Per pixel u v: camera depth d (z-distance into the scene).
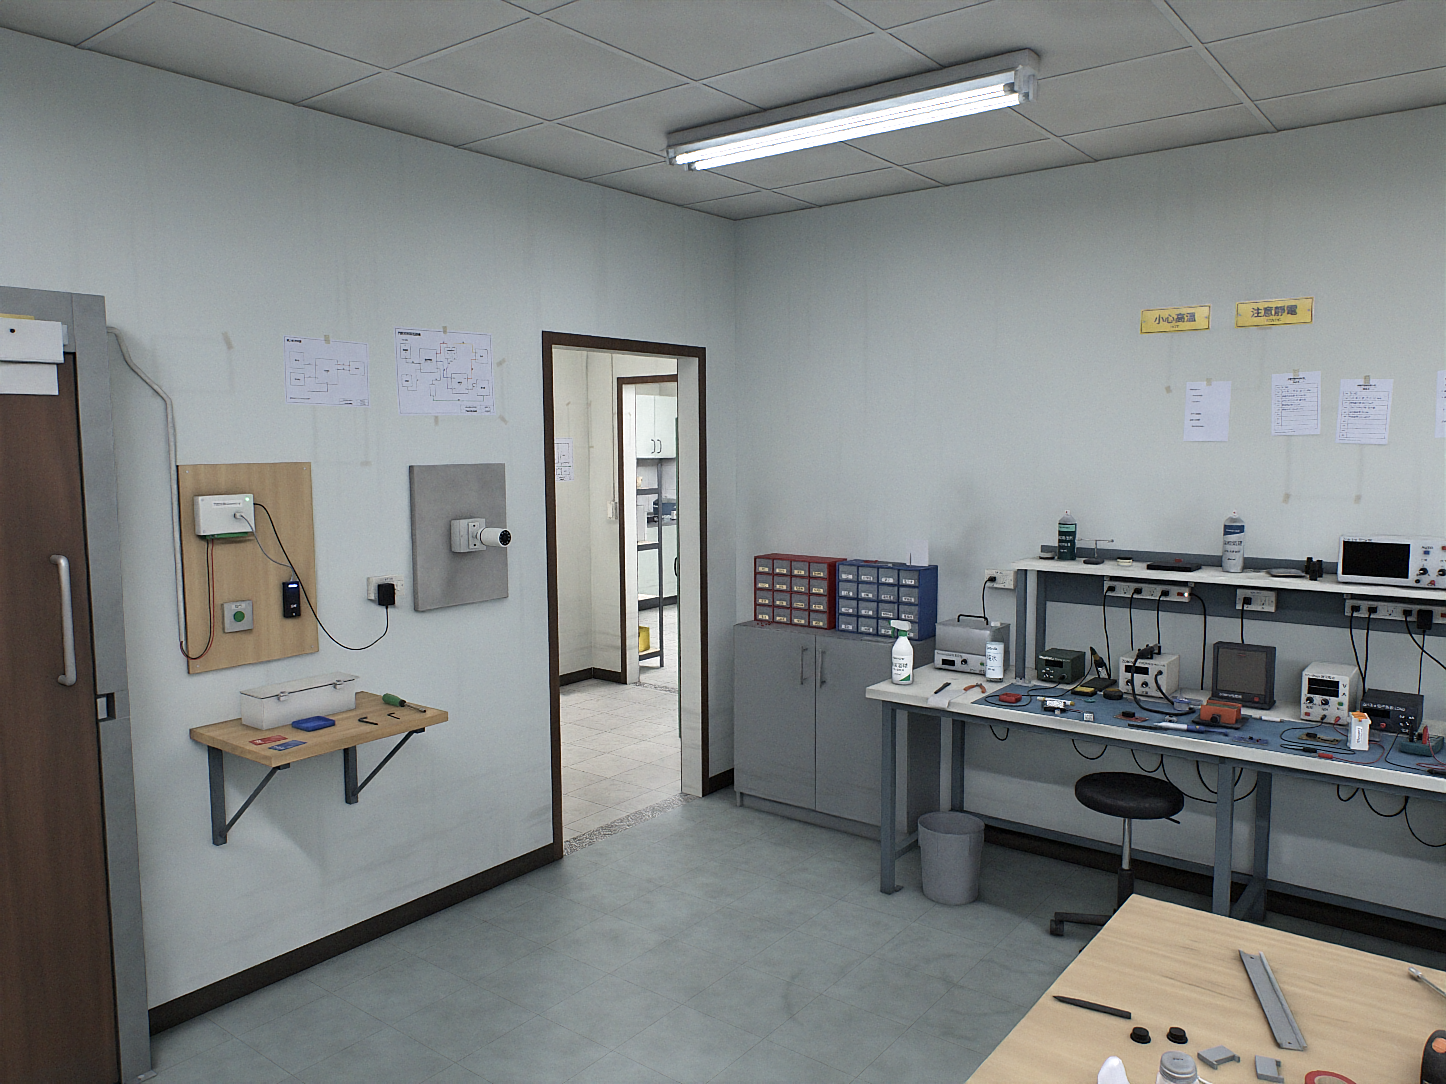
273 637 3.214
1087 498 4.027
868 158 3.846
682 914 3.745
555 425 7.052
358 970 3.363
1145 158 3.803
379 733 3.023
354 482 3.422
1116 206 3.877
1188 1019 1.493
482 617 3.871
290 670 3.280
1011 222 4.124
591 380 7.243
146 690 2.940
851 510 4.670
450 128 3.445
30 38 2.634
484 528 3.654
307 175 3.237
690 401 4.823
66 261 2.725
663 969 3.357
